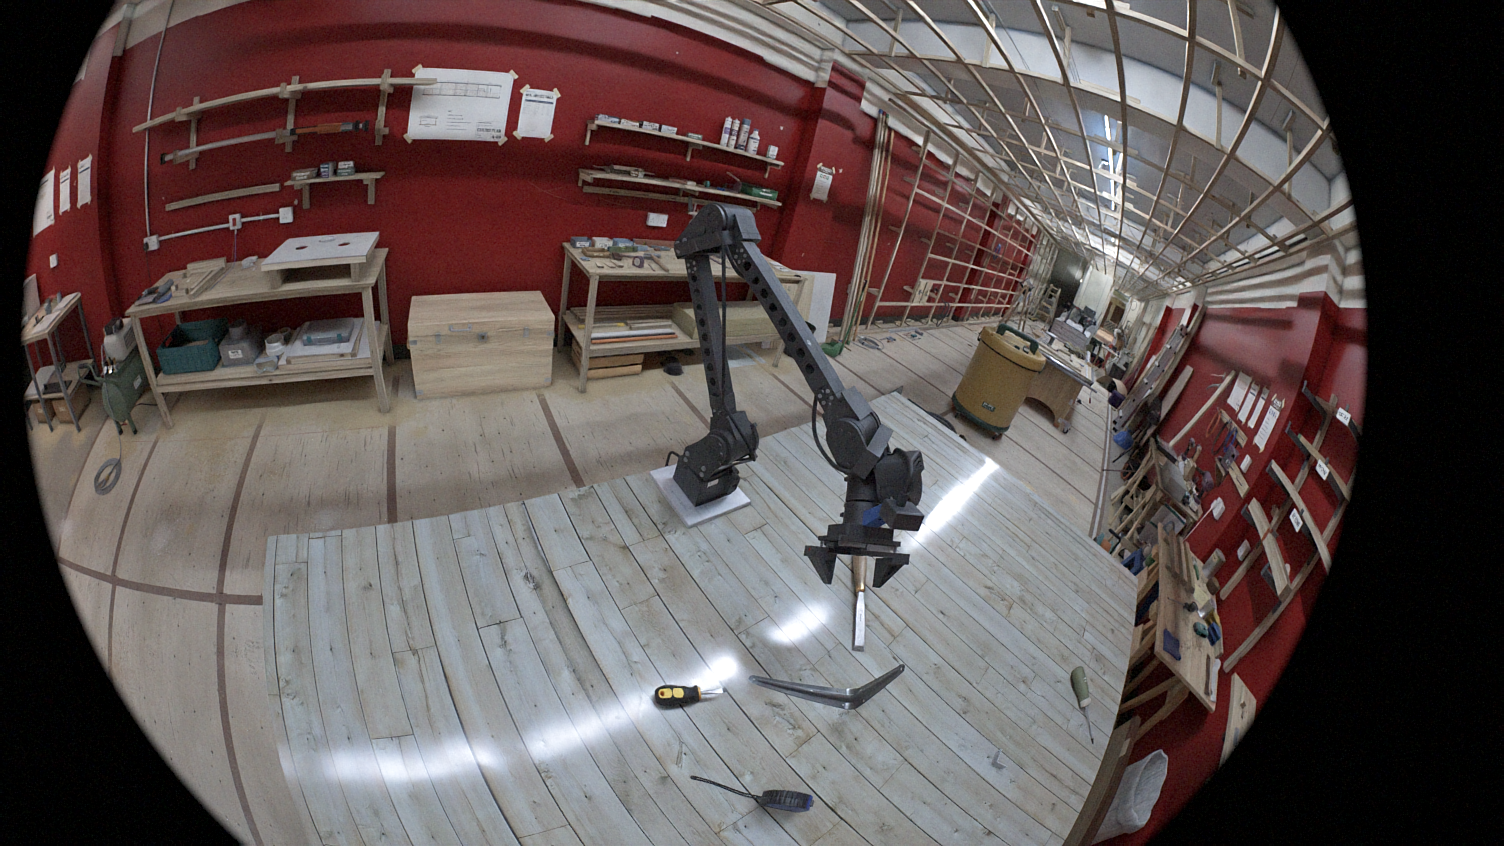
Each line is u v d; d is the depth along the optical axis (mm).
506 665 430
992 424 3045
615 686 448
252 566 822
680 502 797
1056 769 235
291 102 1238
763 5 2102
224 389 1454
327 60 1270
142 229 757
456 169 2053
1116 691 333
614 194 2681
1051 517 918
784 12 2184
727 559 705
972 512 918
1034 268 9550
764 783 335
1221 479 1027
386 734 260
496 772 281
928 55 2054
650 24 2167
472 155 2065
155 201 787
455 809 208
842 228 4050
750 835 258
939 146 4321
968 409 3193
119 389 598
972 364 3242
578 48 2048
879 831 242
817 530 807
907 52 2301
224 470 1068
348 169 1590
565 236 2646
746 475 929
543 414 2293
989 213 5991
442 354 2063
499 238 2408
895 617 617
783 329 619
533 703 391
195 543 681
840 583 685
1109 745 349
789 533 789
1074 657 464
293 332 1772
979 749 339
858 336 4669
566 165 2410
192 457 974
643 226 2917
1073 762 229
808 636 574
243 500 1025
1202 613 454
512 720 358
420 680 357
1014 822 172
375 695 302
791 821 277
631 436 2311
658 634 542
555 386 2565
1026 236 7874
